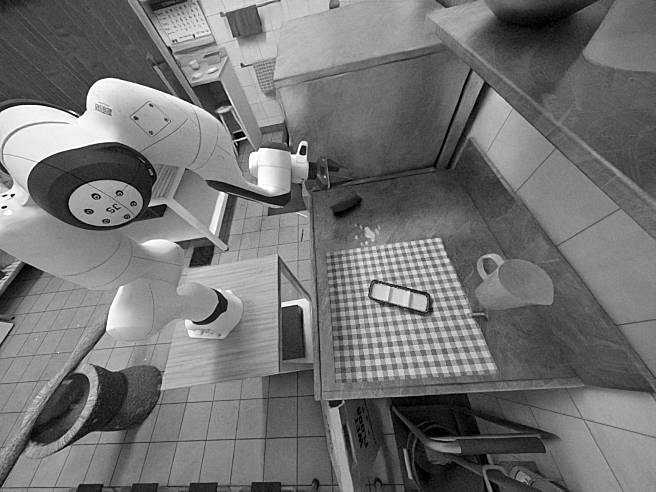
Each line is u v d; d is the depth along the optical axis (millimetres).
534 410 679
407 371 574
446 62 619
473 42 354
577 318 494
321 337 656
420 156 902
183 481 1199
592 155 200
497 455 916
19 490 1305
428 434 1032
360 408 989
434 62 618
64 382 1193
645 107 217
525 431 571
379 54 603
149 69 1677
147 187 285
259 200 531
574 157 216
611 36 295
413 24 679
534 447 456
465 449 472
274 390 1355
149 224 2042
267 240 1996
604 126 213
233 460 1210
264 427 1265
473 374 547
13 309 2076
